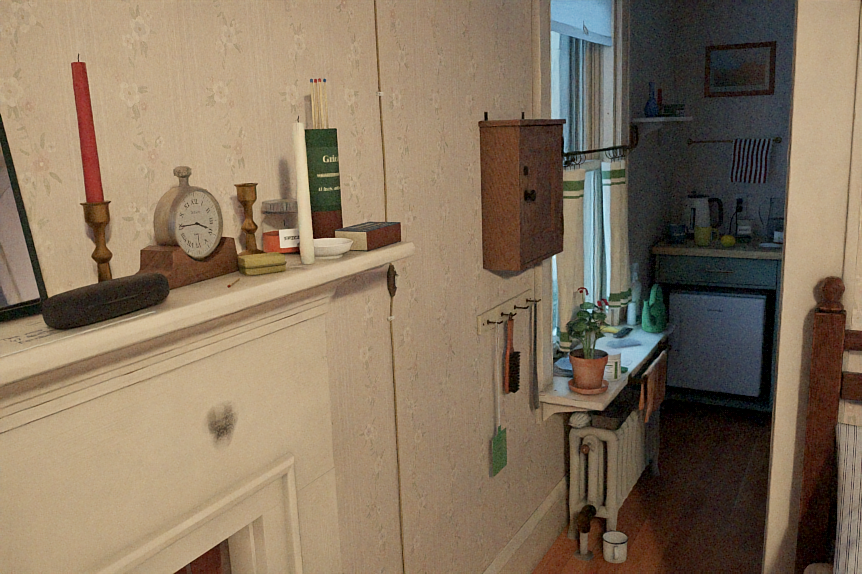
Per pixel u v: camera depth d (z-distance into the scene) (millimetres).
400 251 1309
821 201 1388
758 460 3342
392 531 1774
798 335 1453
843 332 1372
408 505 1832
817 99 1358
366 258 1222
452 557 2066
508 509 2396
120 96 1043
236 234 1260
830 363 1393
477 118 2012
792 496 1518
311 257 1146
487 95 2056
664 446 3530
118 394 956
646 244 3735
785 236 1446
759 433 3629
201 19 1160
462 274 1999
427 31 1755
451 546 2056
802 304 1439
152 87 1089
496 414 2259
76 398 896
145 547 993
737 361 3666
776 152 3859
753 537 2727
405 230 1732
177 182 1143
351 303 1565
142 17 1065
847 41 1317
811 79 1356
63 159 974
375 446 1684
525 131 2013
